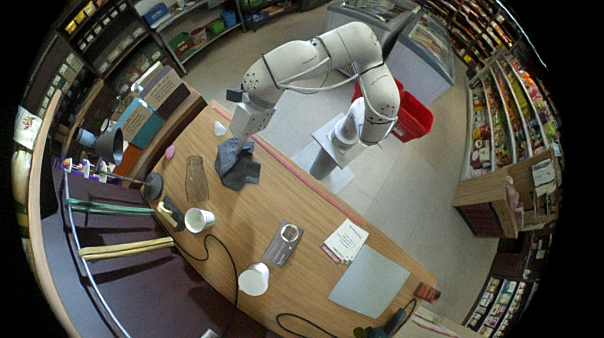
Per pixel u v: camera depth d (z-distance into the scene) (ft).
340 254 1.589
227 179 1.768
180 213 1.668
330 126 2.441
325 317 1.377
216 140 1.974
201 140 1.980
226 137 1.981
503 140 2.532
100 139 0.605
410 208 4.327
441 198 4.349
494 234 2.406
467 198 3.539
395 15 4.256
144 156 1.769
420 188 4.486
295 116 5.192
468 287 2.999
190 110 2.012
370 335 1.175
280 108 5.284
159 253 1.290
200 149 1.947
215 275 1.535
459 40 6.296
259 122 1.409
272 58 0.838
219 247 1.631
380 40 3.354
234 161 1.752
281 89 1.162
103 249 0.517
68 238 0.320
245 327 1.185
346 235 1.644
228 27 5.931
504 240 2.844
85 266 0.294
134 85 1.797
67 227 0.357
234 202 1.769
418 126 3.756
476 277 3.053
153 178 1.783
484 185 2.873
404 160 4.758
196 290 1.261
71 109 2.175
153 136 1.847
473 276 3.127
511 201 1.493
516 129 1.673
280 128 5.082
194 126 2.042
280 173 1.851
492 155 2.900
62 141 2.046
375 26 3.060
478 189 3.124
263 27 6.853
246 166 1.828
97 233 0.677
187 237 1.652
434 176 4.579
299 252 1.618
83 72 1.724
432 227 4.096
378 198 4.456
